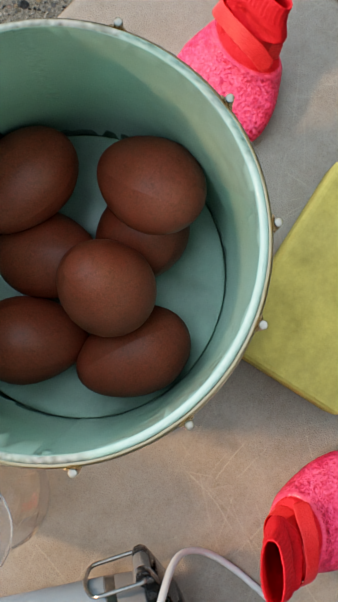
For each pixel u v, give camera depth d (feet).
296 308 2.594
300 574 2.548
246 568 2.752
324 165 2.788
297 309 2.594
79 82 2.019
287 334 2.592
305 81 2.796
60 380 2.515
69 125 2.418
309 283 2.596
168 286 2.523
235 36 2.598
